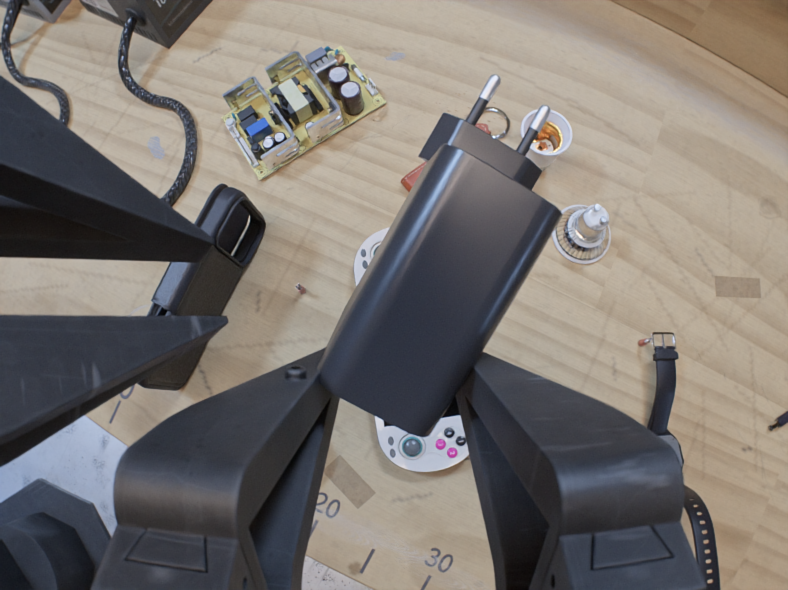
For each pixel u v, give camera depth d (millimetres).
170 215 109
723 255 423
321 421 123
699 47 466
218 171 458
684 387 404
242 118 451
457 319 111
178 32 486
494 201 107
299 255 440
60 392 73
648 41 468
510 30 475
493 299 111
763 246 423
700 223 430
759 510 377
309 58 455
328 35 482
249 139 451
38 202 88
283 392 102
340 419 412
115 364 84
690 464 391
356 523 396
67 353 77
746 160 440
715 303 416
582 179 442
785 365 401
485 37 474
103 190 95
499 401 98
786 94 448
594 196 439
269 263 439
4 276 451
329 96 432
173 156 464
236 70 479
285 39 483
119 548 65
